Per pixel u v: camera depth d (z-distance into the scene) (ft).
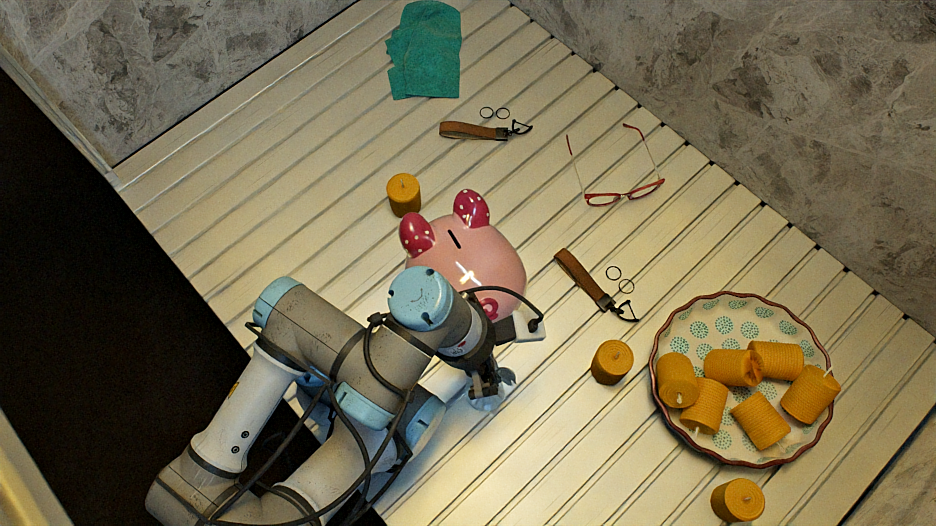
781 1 2.911
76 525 5.906
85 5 3.211
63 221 7.126
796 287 3.607
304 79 4.238
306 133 4.074
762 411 3.151
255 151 4.031
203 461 2.264
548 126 4.055
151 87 3.813
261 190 3.961
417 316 2.171
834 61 2.901
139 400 6.340
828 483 3.206
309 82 4.227
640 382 3.422
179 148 4.056
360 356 2.223
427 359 2.263
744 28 3.152
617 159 3.952
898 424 3.308
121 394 6.366
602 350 3.269
